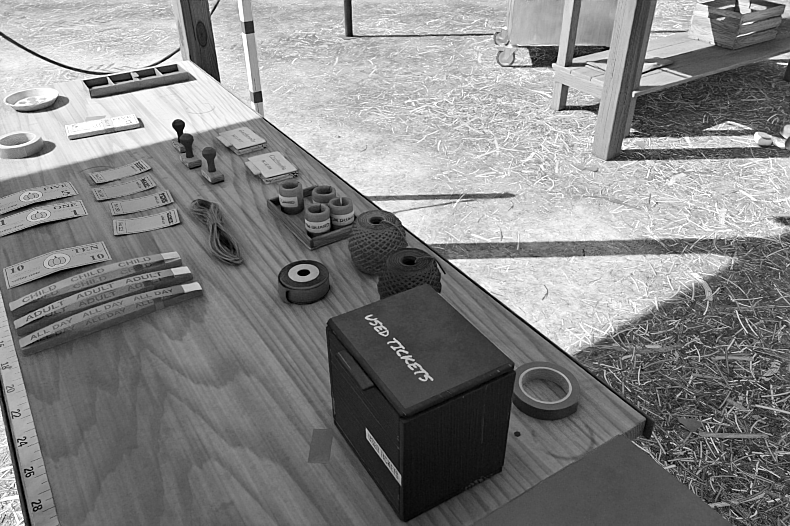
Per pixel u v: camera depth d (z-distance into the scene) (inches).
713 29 154.29
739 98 153.61
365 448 27.85
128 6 233.34
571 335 84.36
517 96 155.87
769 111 146.80
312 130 140.02
